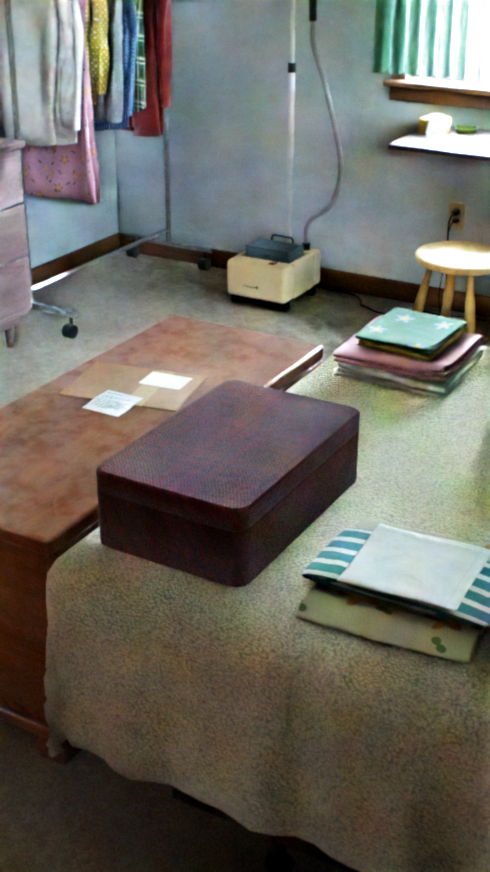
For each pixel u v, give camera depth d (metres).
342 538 1.976
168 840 2.195
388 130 4.722
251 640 1.808
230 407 2.205
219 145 5.147
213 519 1.878
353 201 4.923
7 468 2.391
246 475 1.956
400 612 1.824
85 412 2.640
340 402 2.595
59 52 4.203
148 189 5.429
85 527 2.231
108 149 5.393
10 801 2.287
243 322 4.737
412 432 2.455
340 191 4.935
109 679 1.977
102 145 5.347
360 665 1.740
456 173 4.647
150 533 1.962
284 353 2.967
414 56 4.403
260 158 5.069
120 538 2.003
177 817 2.248
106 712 2.012
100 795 2.302
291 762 1.845
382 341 2.664
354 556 1.914
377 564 1.888
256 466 1.986
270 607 1.865
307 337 4.582
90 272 5.320
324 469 2.097
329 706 1.758
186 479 1.943
